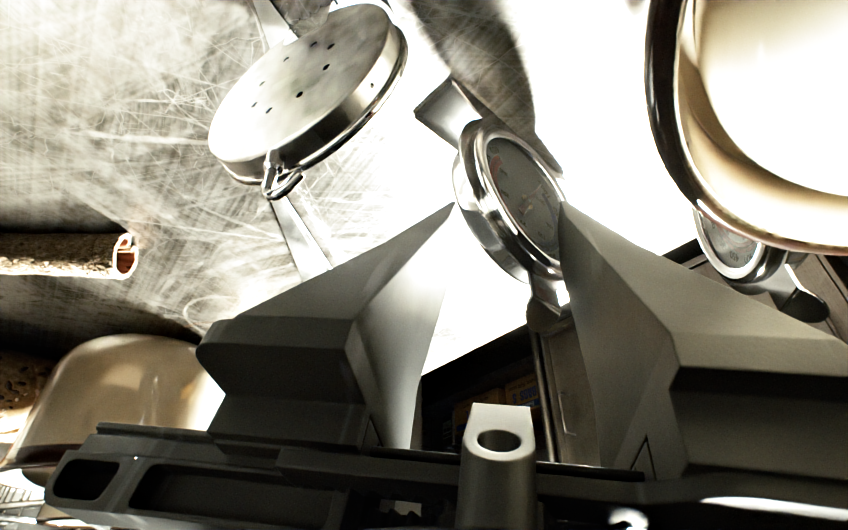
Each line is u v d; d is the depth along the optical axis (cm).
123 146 17.5
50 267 21.1
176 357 29.0
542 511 6.2
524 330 205.1
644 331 7.4
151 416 26.7
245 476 8.5
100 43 14.2
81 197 19.9
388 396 9.5
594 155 18.1
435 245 11.5
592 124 16.8
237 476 8.5
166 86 15.4
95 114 16.4
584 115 16.5
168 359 28.6
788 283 12.4
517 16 13.5
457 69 15.0
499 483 5.3
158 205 20.3
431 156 18.1
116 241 21.0
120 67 14.9
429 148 17.7
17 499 75.7
